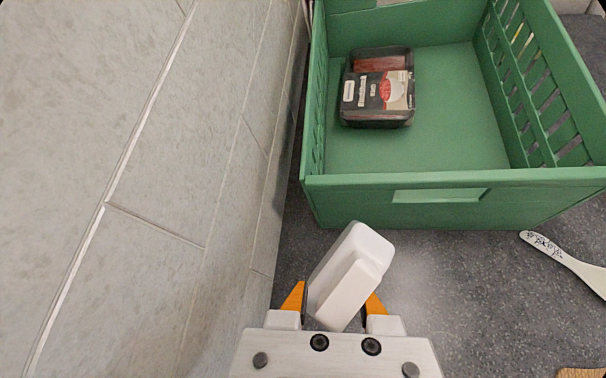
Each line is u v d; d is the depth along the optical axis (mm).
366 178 263
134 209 151
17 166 100
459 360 320
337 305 135
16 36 98
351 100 461
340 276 145
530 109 351
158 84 169
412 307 354
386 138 463
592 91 257
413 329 343
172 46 181
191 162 202
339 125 496
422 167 426
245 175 298
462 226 370
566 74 290
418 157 435
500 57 424
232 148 269
